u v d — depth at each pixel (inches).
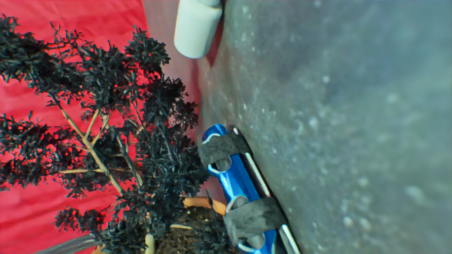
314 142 3.58
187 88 12.97
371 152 2.65
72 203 35.55
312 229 4.27
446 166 2.03
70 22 25.80
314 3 2.88
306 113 3.58
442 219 2.19
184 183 6.24
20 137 6.62
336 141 3.13
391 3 2.10
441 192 2.12
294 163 4.28
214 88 7.94
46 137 6.97
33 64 6.11
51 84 6.52
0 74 6.29
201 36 5.66
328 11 2.72
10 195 32.12
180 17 5.46
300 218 4.59
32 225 35.02
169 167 6.26
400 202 2.47
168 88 9.37
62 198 34.58
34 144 6.45
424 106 2.04
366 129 2.64
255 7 4.20
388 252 2.80
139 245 6.48
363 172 2.83
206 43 5.95
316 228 4.14
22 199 32.65
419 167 2.21
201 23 5.32
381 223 2.77
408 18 2.01
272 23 3.83
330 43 2.81
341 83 2.81
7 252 35.94
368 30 2.32
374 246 2.97
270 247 4.48
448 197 2.09
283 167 4.71
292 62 3.59
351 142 2.89
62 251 36.16
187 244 9.42
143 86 6.61
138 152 7.61
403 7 2.03
